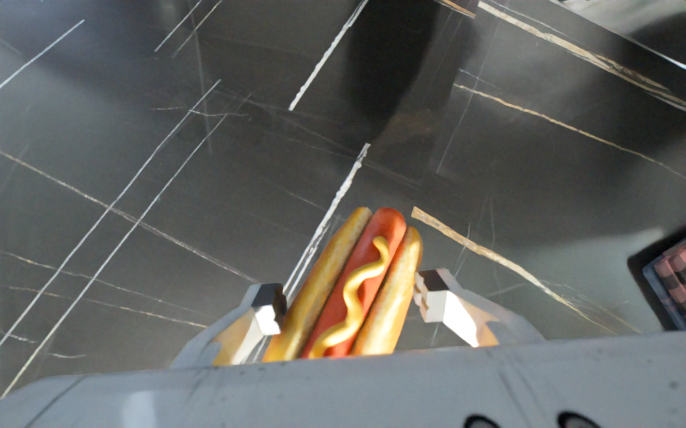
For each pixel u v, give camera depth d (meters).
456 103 0.228
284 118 0.198
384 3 0.240
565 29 0.272
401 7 0.242
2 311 0.145
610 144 0.247
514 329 0.068
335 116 0.206
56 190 0.163
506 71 0.246
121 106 0.181
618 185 0.237
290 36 0.215
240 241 0.174
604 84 0.263
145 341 0.153
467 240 0.201
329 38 0.221
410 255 0.103
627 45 0.282
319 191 0.190
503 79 0.243
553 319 0.198
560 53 0.263
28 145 0.166
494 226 0.208
